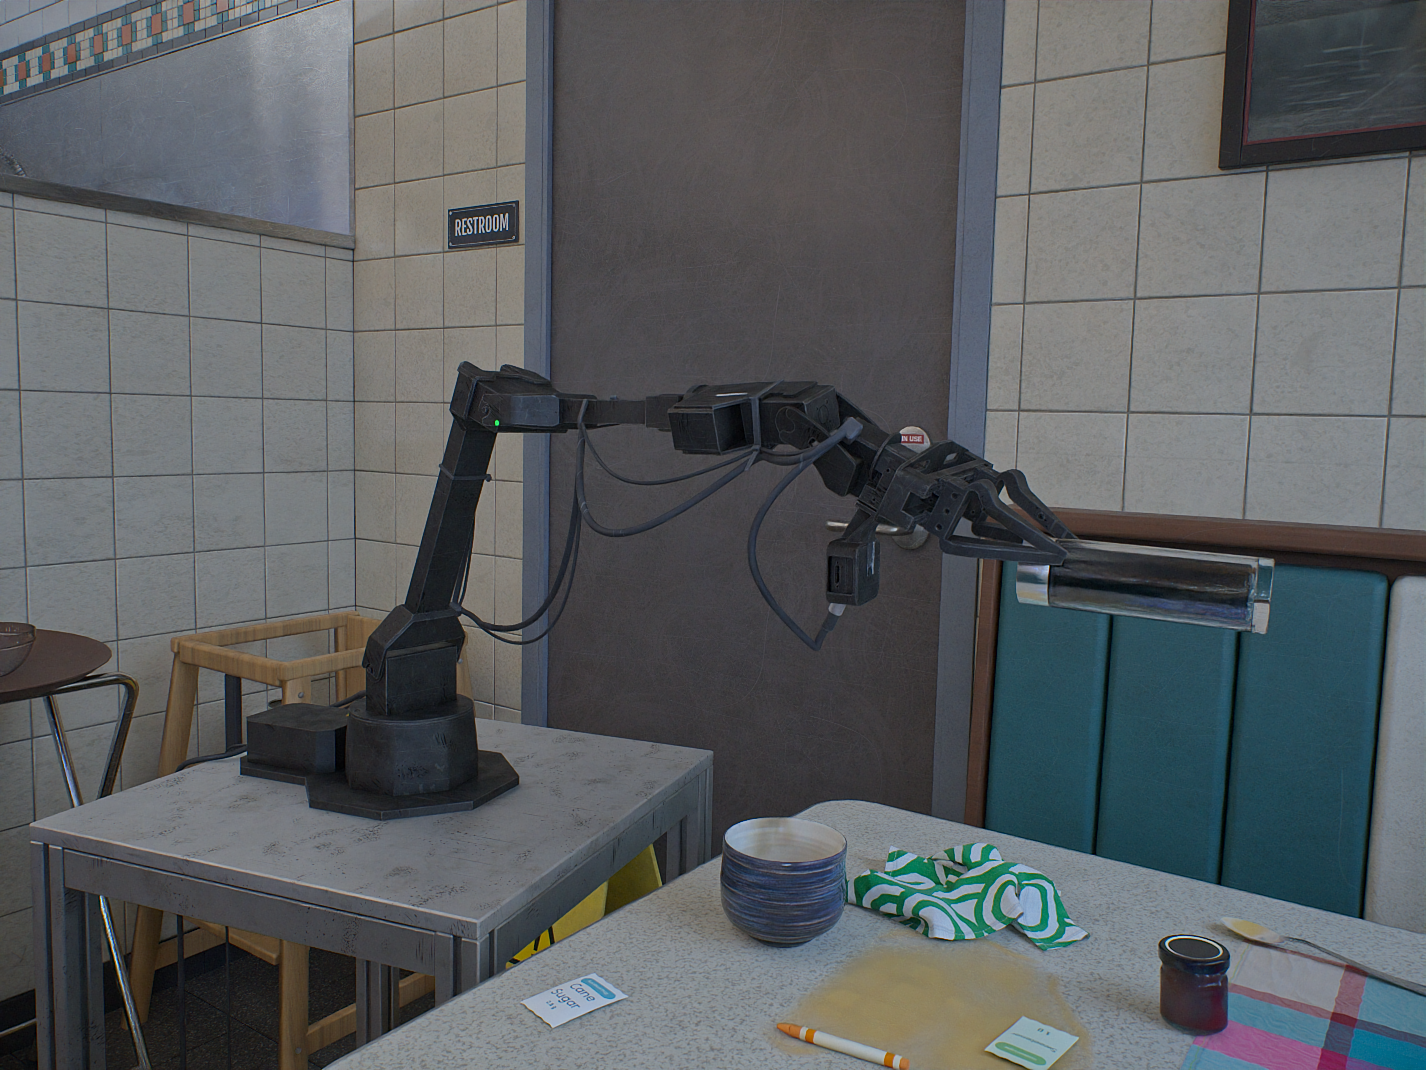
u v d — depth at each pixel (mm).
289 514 2375
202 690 2242
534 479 2175
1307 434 1404
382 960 871
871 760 1805
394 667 1091
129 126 2957
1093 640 1473
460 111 2237
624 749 1273
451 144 2258
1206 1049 737
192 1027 2085
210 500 2226
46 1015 1017
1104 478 1552
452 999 780
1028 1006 787
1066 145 1553
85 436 2020
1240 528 1359
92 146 3073
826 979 819
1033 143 1580
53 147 3199
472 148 2224
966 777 1693
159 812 1040
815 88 1787
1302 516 1413
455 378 2295
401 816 1038
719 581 1957
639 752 1263
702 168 1922
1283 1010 789
